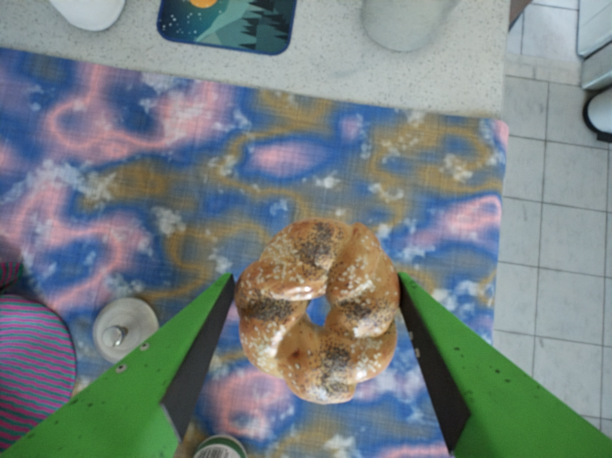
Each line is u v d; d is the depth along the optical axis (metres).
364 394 0.277
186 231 0.292
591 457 0.063
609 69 1.166
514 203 1.222
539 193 1.228
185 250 0.290
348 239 0.133
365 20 0.321
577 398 1.140
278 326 0.126
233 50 0.315
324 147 0.303
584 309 1.178
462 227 0.292
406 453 0.272
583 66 1.284
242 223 0.294
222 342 0.281
